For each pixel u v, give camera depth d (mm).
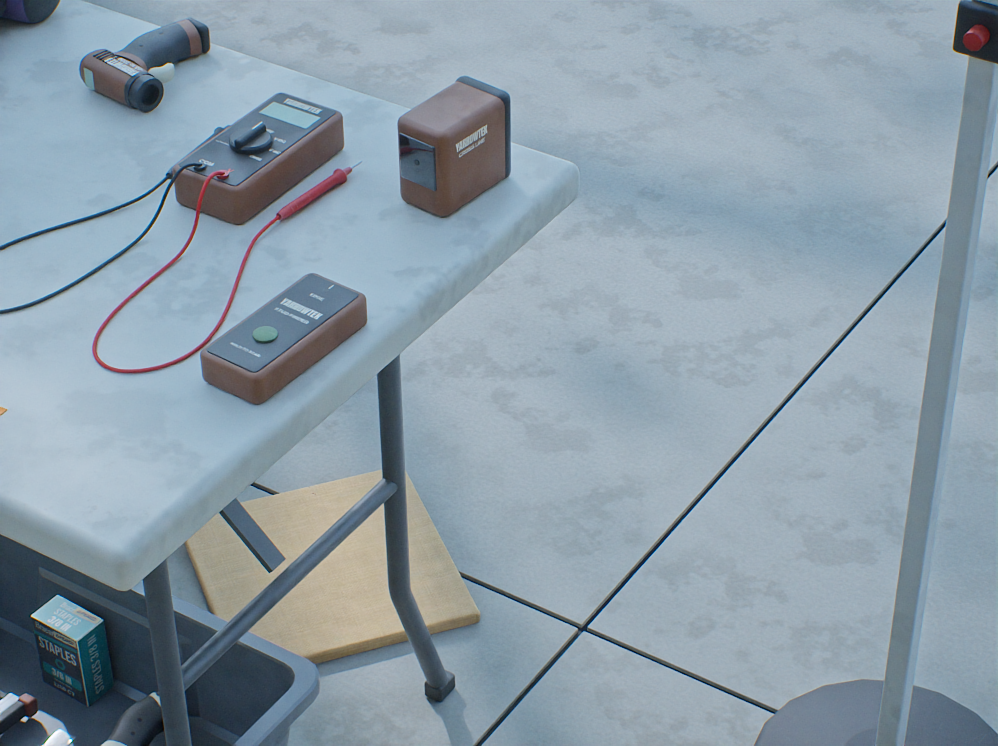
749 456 3031
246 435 1906
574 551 2885
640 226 3474
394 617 2769
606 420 3097
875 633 2758
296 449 3057
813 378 3164
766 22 3980
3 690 2697
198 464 1877
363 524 2907
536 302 3319
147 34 2389
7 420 1928
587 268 3387
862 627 2767
